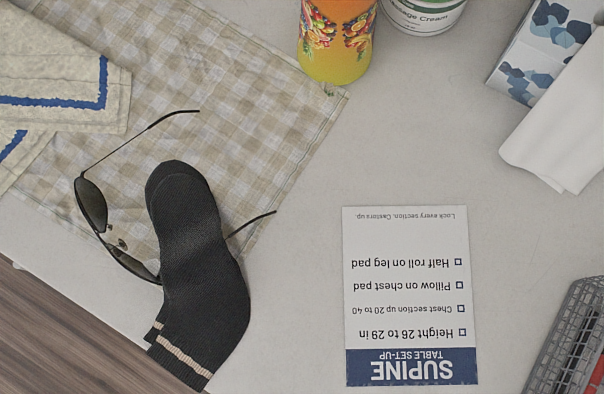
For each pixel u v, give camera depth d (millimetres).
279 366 476
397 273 490
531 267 494
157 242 493
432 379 474
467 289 488
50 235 494
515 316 486
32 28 513
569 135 464
